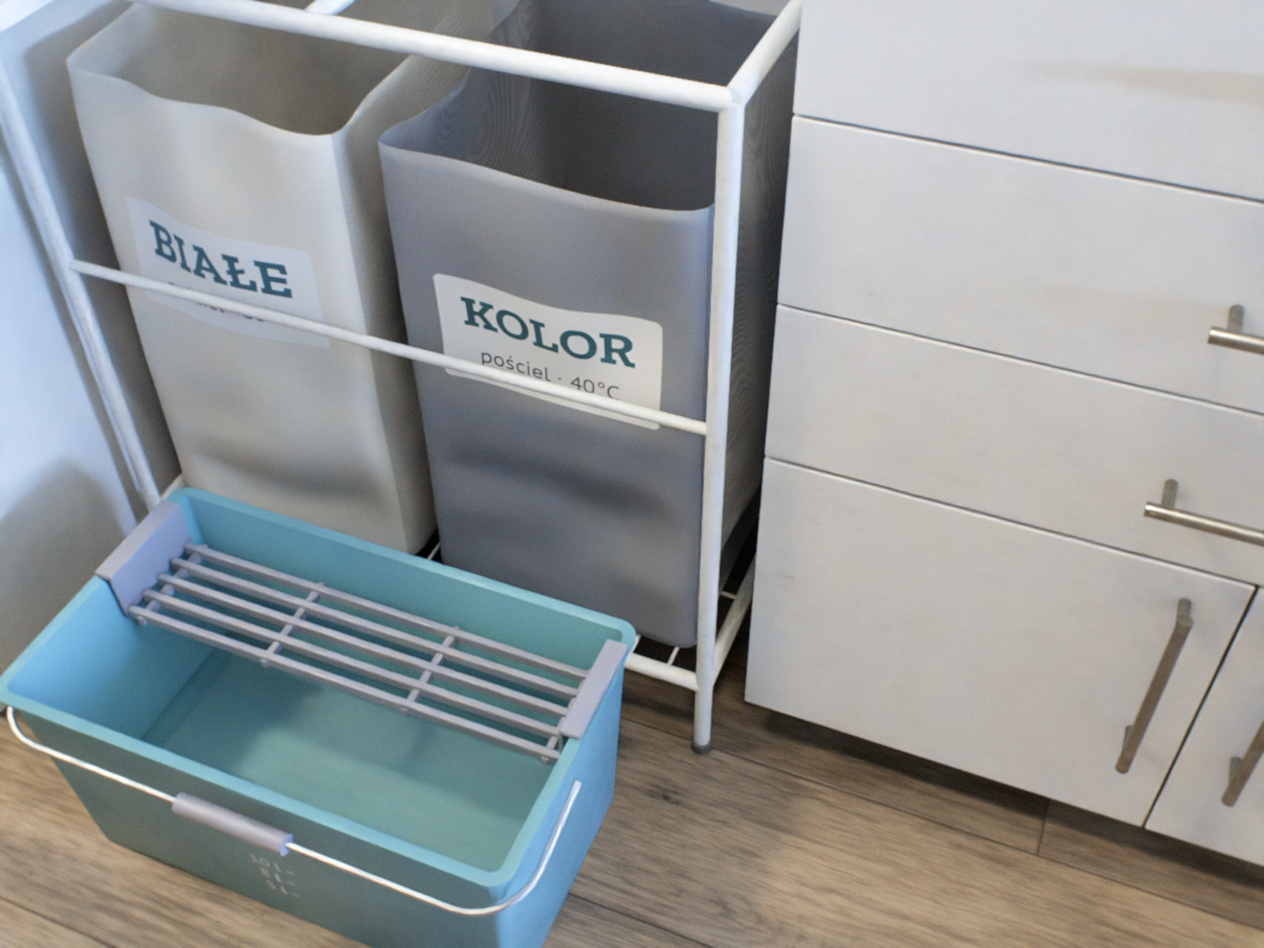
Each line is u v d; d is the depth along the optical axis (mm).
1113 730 1116
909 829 1255
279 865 1117
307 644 1166
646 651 1413
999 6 760
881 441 1007
